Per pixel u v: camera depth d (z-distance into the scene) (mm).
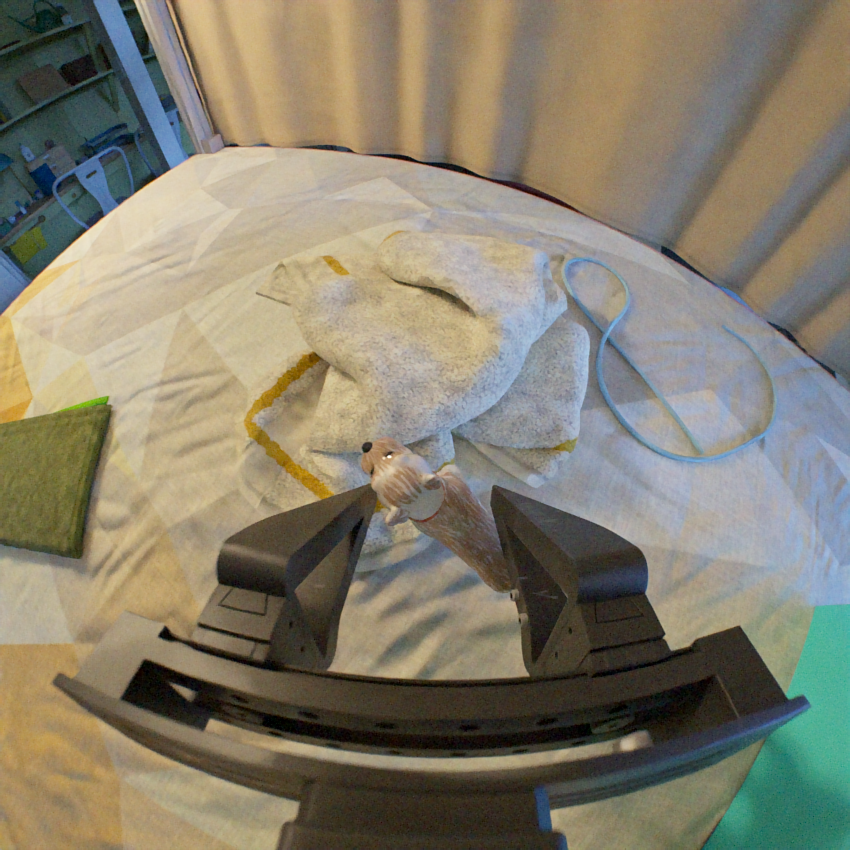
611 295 304
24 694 124
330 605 96
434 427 193
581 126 287
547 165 359
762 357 282
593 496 217
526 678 54
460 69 289
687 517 208
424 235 250
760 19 99
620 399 251
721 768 122
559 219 363
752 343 291
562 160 340
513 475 214
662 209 312
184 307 295
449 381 190
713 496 215
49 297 334
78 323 299
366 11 239
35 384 258
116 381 257
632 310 296
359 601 189
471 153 393
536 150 349
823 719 98
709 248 309
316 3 247
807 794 73
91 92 1008
